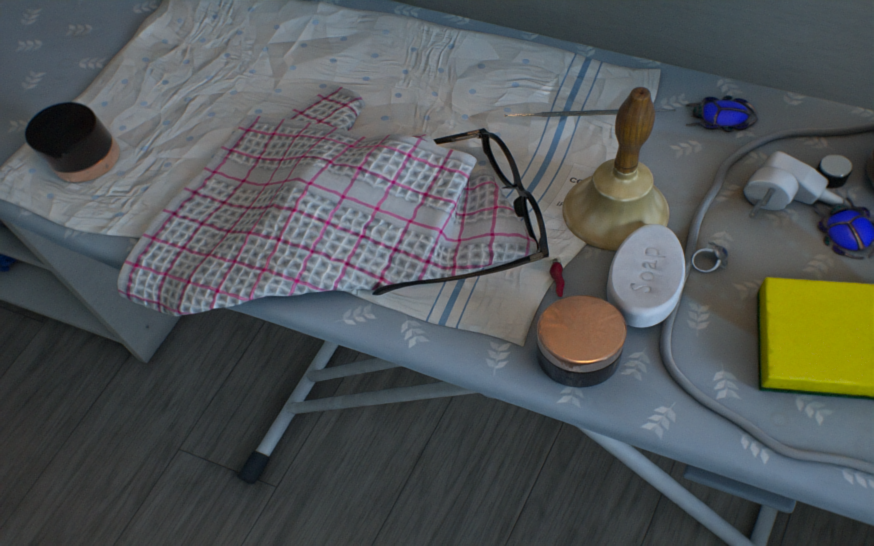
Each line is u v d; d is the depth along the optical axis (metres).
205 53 0.890
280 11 0.911
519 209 0.748
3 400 1.725
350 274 0.721
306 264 0.719
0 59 0.909
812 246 0.731
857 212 0.730
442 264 0.734
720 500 1.531
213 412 1.681
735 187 0.766
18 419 1.702
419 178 0.748
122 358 1.754
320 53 0.875
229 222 0.767
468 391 1.160
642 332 0.702
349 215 0.736
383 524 1.551
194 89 0.866
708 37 0.969
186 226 0.773
